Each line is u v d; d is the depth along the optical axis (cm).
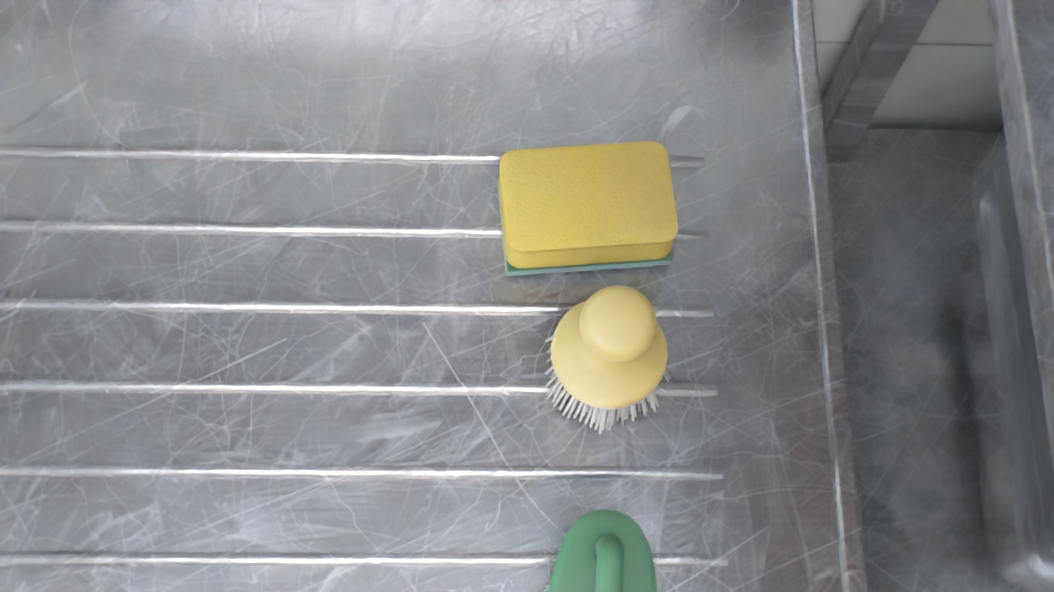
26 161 90.8
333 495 84.1
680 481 85.4
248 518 83.3
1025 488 110.2
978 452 111.1
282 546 82.8
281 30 95.1
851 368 113.1
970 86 117.4
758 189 92.6
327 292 88.6
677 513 84.7
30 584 81.4
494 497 84.5
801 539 84.5
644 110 94.3
